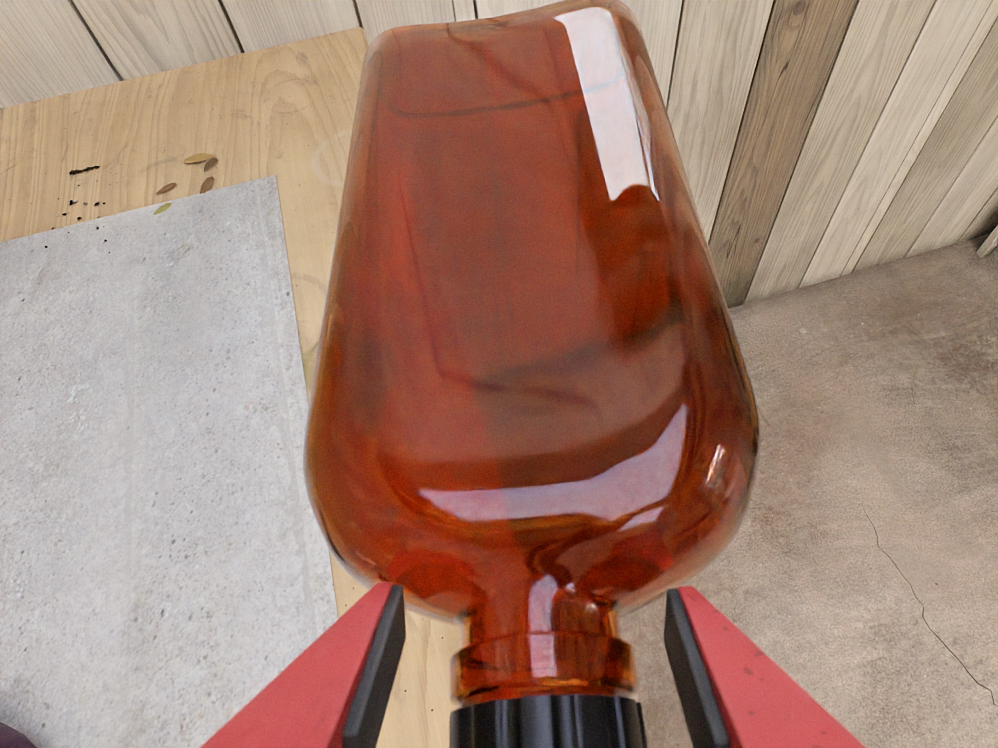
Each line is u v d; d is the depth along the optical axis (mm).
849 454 1344
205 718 367
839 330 1503
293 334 505
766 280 1501
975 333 1473
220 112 661
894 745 1076
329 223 567
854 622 1177
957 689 1111
